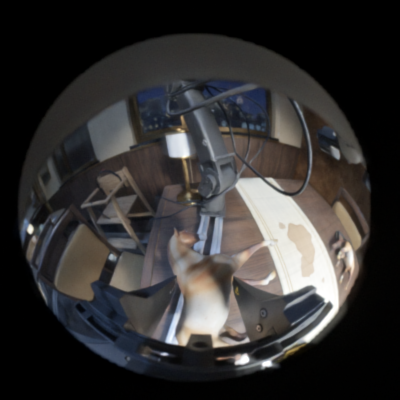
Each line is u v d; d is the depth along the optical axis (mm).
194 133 190
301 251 185
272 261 195
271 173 959
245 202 359
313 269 132
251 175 987
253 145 776
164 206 386
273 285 152
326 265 112
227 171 210
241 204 354
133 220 1376
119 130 630
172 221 328
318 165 521
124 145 736
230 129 179
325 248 152
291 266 168
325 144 64
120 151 766
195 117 163
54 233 157
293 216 279
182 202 365
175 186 484
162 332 103
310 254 167
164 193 450
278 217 289
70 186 870
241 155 850
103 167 825
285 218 280
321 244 168
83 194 1004
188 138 238
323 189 519
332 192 401
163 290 70
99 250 383
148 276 203
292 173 933
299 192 81
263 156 839
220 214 295
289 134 640
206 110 164
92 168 800
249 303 52
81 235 280
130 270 447
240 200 370
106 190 842
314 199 324
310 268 139
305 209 291
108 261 918
